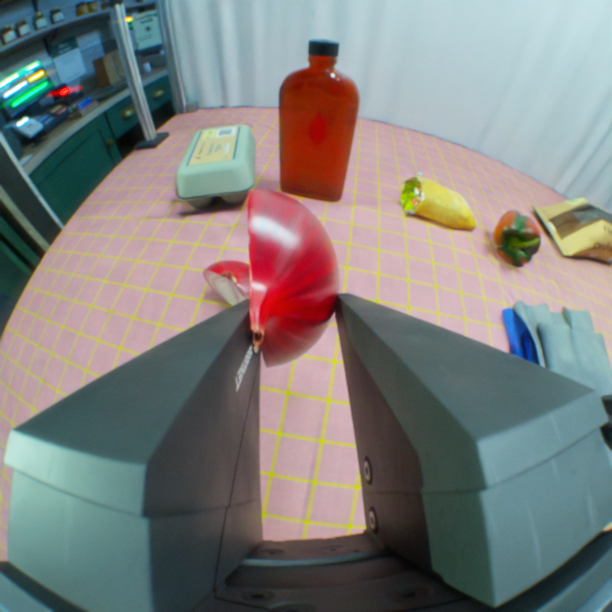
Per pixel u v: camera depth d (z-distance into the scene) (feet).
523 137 1.393
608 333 0.927
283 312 0.287
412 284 0.957
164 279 0.905
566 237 1.146
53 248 0.967
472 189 1.351
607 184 1.274
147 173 1.247
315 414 0.723
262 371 0.774
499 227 0.977
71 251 0.958
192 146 0.980
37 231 1.534
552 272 1.088
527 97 1.092
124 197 1.142
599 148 1.070
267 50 1.297
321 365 0.794
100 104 2.091
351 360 0.267
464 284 0.979
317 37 1.173
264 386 0.753
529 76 0.941
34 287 0.850
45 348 0.726
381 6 0.882
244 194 1.035
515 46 0.801
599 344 0.806
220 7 0.954
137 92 1.051
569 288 1.048
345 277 0.951
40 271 0.896
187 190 0.936
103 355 0.747
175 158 1.319
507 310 0.882
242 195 1.037
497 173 1.544
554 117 1.104
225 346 0.170
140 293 0.871
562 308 0.925
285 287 0.278
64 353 0.729
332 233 1.051
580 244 1.071
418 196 1.054
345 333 0.295
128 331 0.798
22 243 1.365
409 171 1.351
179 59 1.289
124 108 2.543
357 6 0.916
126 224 1.041
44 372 0.681
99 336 0.778
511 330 0.844
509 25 0.691
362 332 0.215
